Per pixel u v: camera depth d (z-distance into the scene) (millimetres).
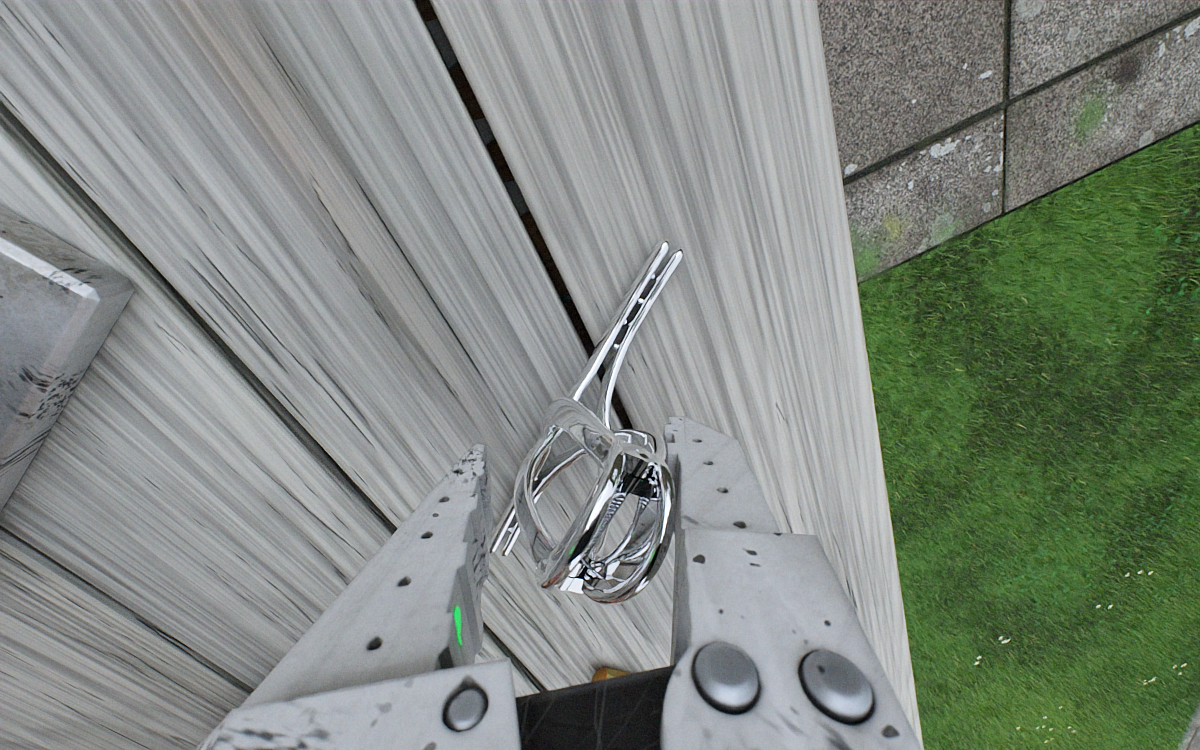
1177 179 1047
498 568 152
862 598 195
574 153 102
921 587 1582
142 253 100
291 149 93
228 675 154
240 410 113
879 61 837
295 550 134
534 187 103
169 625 138
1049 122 946
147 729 155
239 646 146
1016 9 840
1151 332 1258
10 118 86
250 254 99
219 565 132
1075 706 2298
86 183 89
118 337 101
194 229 96
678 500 93
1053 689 2092
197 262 98
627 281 116
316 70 88
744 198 113
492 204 103
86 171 88
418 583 64
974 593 1661
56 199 89
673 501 79
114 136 87
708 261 118
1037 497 1475
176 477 118
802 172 112
